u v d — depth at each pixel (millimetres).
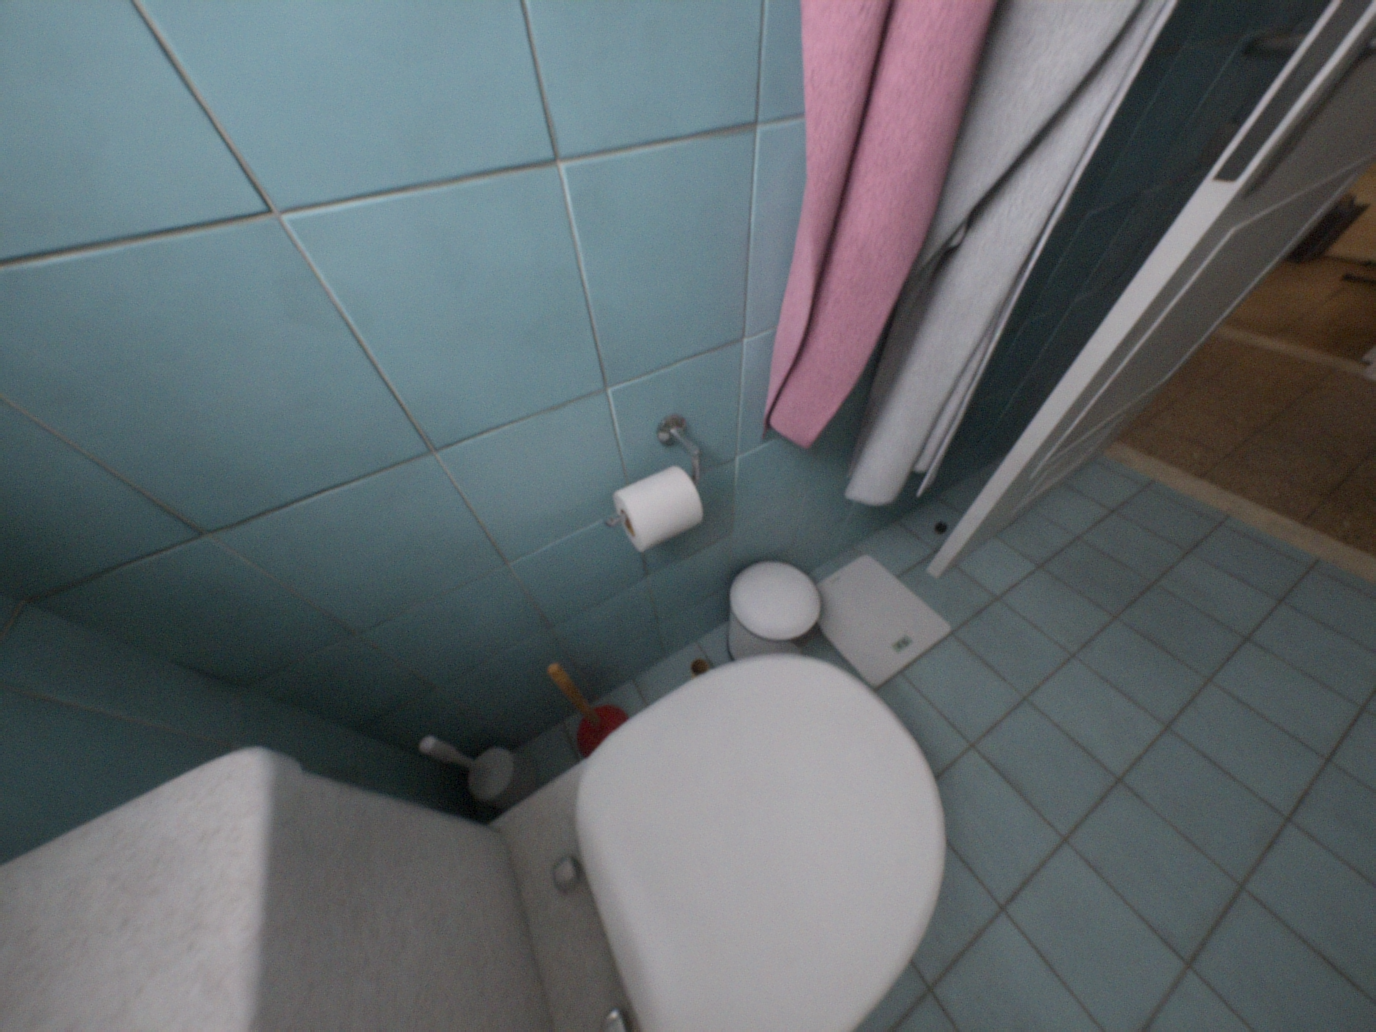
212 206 257
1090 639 1063
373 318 333
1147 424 1582
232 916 201
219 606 416
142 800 238
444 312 355
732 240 447
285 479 374
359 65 252
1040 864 791
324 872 254
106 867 217
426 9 251
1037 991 689
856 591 1174
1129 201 821
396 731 700
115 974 190
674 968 425
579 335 428
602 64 307
